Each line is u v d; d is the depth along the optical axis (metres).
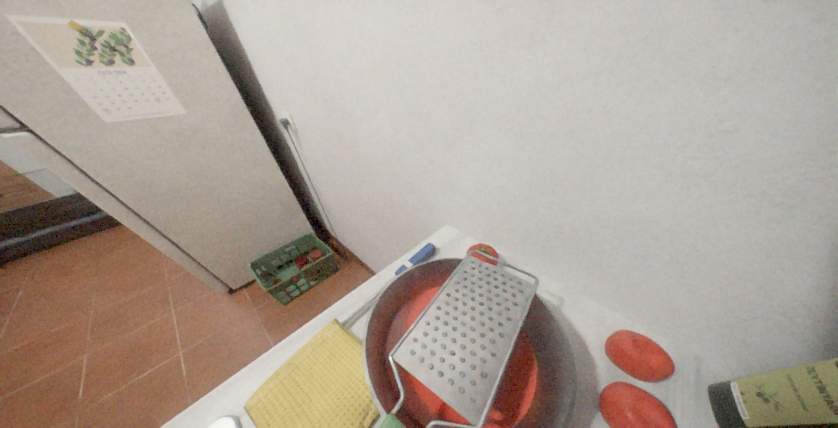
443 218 0.595
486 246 0.460
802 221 0.208
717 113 0.208
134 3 0.676
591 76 0.253
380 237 1.003
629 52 0.224
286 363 0.327
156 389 0.981
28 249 1.635
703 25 0.189
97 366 1.059
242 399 0.300
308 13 0.526
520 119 0.329
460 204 0.519
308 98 0.759
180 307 1.300
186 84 0.826
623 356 0.301
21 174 1.988
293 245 1.492
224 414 0.288
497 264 0.481
